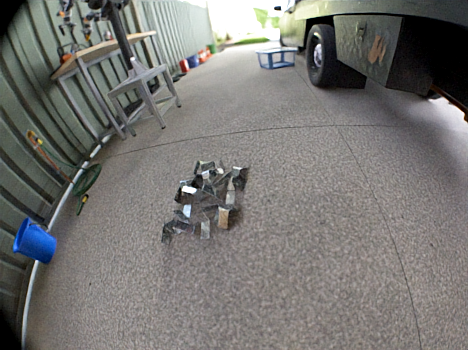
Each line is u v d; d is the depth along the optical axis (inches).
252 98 53.77
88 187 30.30
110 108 49.42
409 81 20.03
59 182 26.73
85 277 15.74
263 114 45.42
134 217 25.11
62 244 18.81
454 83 17.55
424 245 19.05
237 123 43.03
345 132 38.40
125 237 22.28
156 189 29.47
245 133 39.59
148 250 21.12
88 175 34.60
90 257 18.57
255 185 29.05
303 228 23.45
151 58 66.71
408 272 17.04
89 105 37.90
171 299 16.59
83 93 33.50
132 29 49.18
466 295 11.53
